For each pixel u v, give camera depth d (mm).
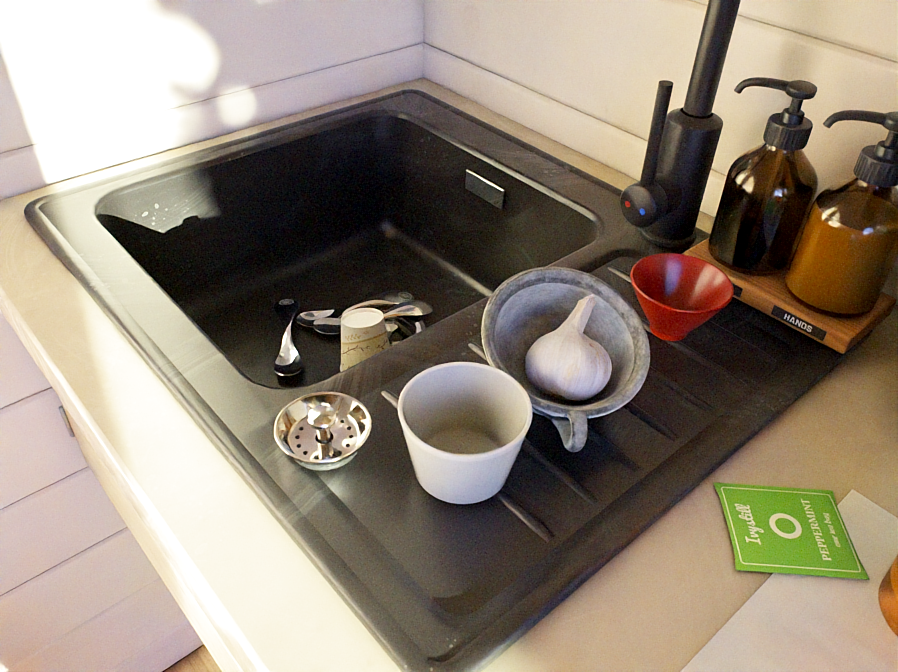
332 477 484
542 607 413
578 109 842
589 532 454
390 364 561
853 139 628
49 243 670
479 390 491
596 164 832
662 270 605
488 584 428
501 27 876
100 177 774
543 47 841
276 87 880
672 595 429
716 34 590
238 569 433
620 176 813
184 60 792
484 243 879
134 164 798
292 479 476
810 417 542
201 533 451
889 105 597
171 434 510
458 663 386
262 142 833
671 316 557
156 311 600
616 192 770
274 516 458
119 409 526
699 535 461
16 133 720
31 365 851
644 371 501
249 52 836
